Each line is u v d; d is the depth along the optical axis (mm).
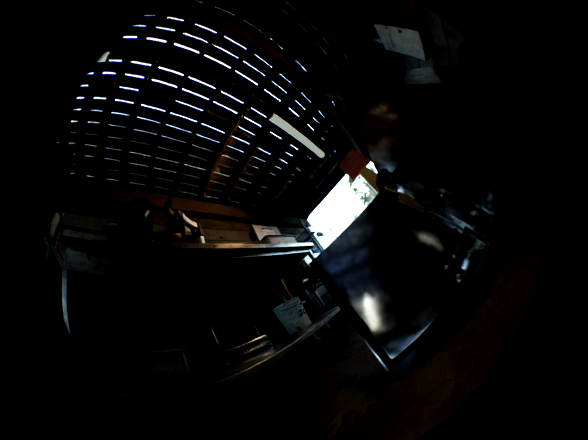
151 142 1127
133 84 479
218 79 1079
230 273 994
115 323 365
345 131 2168
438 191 405
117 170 972
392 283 424
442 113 201
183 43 495
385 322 357
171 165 1507
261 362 451
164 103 922
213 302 1168
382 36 525
